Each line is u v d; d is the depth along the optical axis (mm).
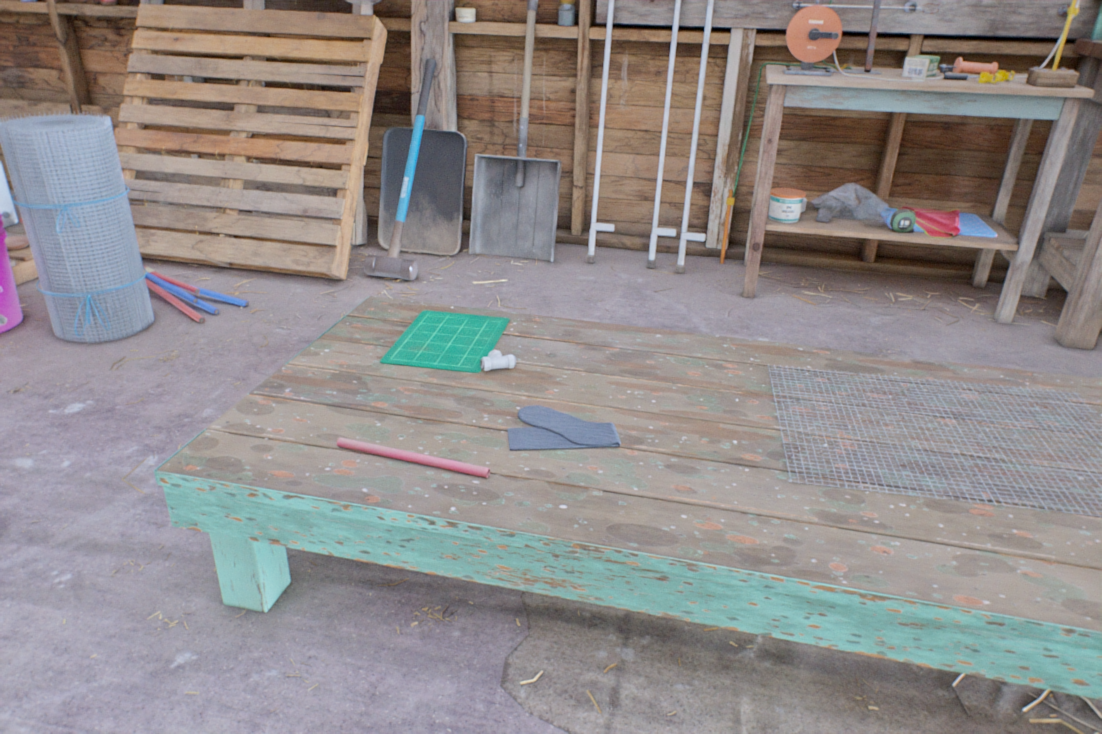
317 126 3001
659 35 3063
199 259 3147
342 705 1287
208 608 1474
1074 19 2727
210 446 1380
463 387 1600
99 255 2394
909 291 3070
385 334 1821
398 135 3301
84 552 1606
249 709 1277
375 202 3642
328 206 2955
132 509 1735
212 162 3067
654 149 3340
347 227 3002
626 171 3404
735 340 1836
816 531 1207
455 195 3288
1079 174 2839
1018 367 2483
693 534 1193
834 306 2912
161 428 2038
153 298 2825
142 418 2081
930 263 3255
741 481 1321
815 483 1322
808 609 1132
